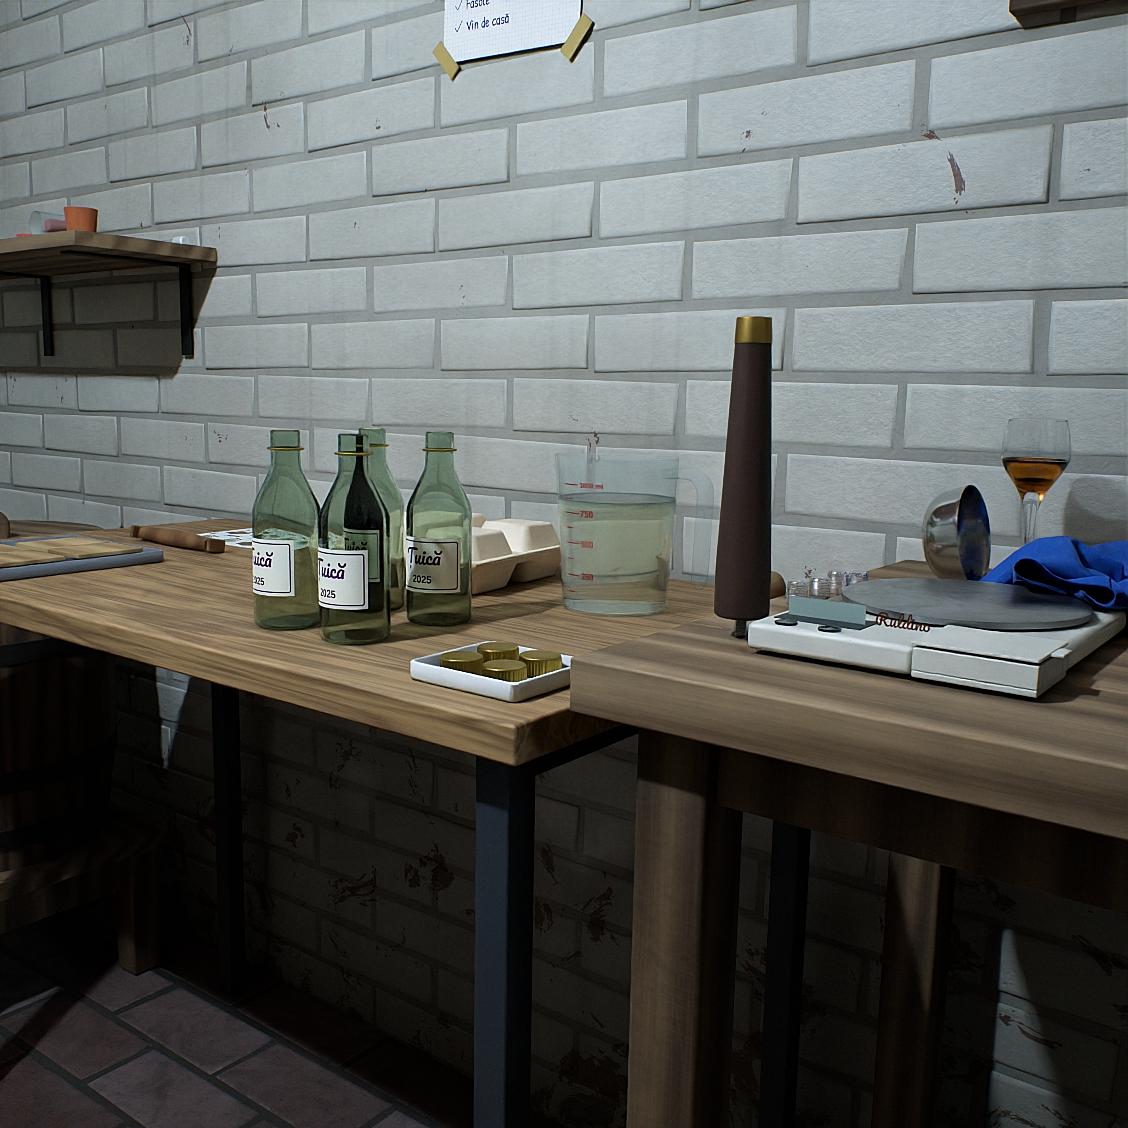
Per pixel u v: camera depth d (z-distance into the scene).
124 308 1.882
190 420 1.811
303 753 1.727
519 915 0.779
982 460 1.063
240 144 1.658
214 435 1.773
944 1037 1.147
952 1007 1.138
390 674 0.821
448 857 1.556
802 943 1.180
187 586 1.160
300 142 1.580
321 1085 1.562
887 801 0.601
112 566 1.261
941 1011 1.086
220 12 1.655
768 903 1.254
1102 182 0.973
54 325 2.026
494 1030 0.787
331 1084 1.564
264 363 1.679
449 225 1.429
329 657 0.869
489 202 1.386
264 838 1.808
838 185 1.115
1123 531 0.995
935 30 1.043
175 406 1.826
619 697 0.653
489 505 1.441
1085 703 0.591
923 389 1.088
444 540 0.973
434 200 1.442
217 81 1.675
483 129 1.382
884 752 0.558
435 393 1.477
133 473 1.923
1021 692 0.591
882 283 1.101
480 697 0.765
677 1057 0.692
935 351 1.077
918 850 0.594
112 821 1.860
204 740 1.885
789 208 1.152
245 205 1.666
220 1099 1.527
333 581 0.900
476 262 1.411
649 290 1.261
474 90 1.381
